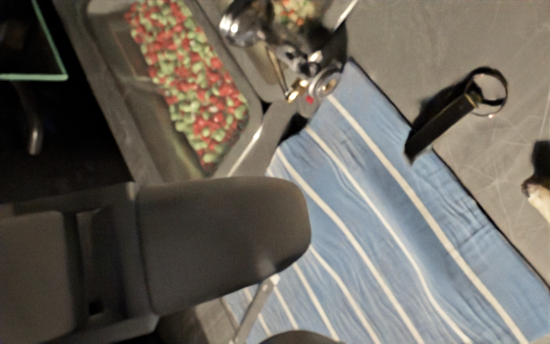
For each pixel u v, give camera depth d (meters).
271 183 0.101
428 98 0.315
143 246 0.087
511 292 0.283
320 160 0.371
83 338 0.084
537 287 0.273
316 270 0.375
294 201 0.101
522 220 0.279
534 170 0.275
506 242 0.284
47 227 0.080
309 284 0.382
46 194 0.577
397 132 0.329
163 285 0.087
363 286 0.350
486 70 0.291
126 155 0.557
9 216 0.081
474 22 0.295
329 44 0.366
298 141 0.376
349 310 0.358
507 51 0.283
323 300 0.374
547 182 0.258
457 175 0.304
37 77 0.558
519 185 0.280
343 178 0.359
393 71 0.332
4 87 0.626
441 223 0.309
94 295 0.676
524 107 0.278
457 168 0.304
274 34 0.360
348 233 0.357
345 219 0.358
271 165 0.401
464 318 0.296
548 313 0.270
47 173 0.583
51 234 0.080
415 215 0.316
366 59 0.346
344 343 0.069
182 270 0.089
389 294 0.336
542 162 0.272
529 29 0.275
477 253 0.295
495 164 0.289
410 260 0.322
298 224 0.101
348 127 0.355
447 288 0.299
